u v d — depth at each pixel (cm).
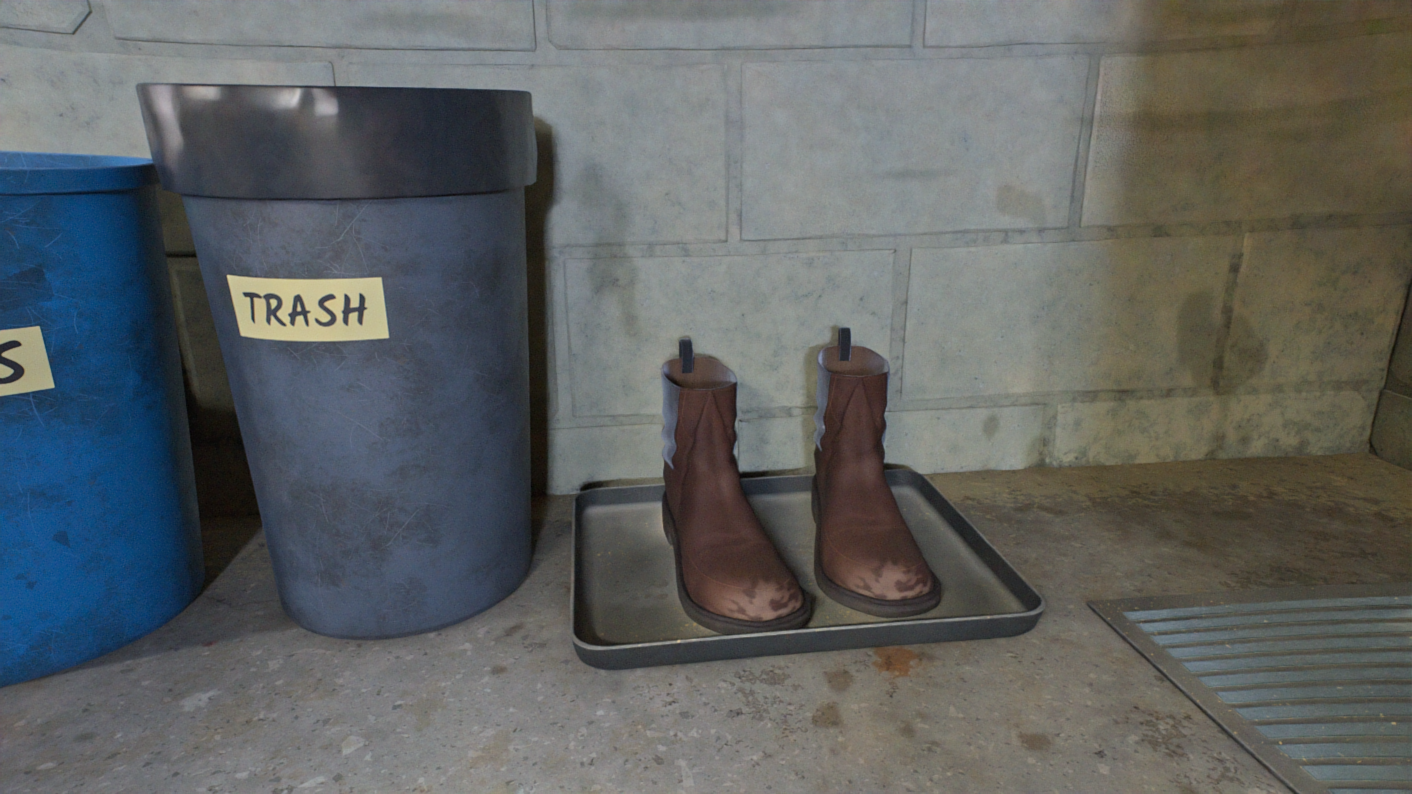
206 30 91.8
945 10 99.2
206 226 71.3
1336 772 64.8
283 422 74.7
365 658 78.6
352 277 70.0
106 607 79.5
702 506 87.0
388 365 73.0
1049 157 105.2
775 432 111.3
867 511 88.9
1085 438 116.4
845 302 107.4
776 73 99.0
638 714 70.6
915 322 109.1
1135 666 76.3
